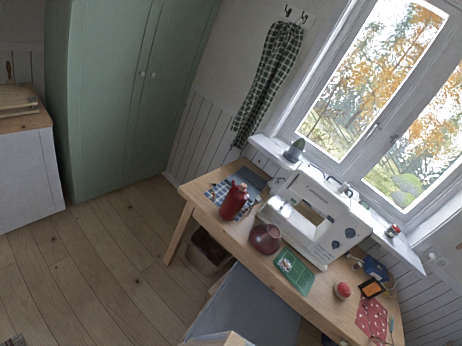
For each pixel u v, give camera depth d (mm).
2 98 583
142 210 1430
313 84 1038
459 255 737
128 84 941
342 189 706
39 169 794
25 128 625
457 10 574
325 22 802
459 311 768
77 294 823
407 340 989
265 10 936
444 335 837
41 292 737
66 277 853
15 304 633
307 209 1091
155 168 1637
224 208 722
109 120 984
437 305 842
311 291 643
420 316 912
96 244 1073
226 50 1132
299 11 841
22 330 579
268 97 989
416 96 782
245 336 655
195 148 1518
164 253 1248
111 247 1107
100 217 1219
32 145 706
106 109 928
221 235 797
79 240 1035
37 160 762
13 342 523
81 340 684
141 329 848
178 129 1560
